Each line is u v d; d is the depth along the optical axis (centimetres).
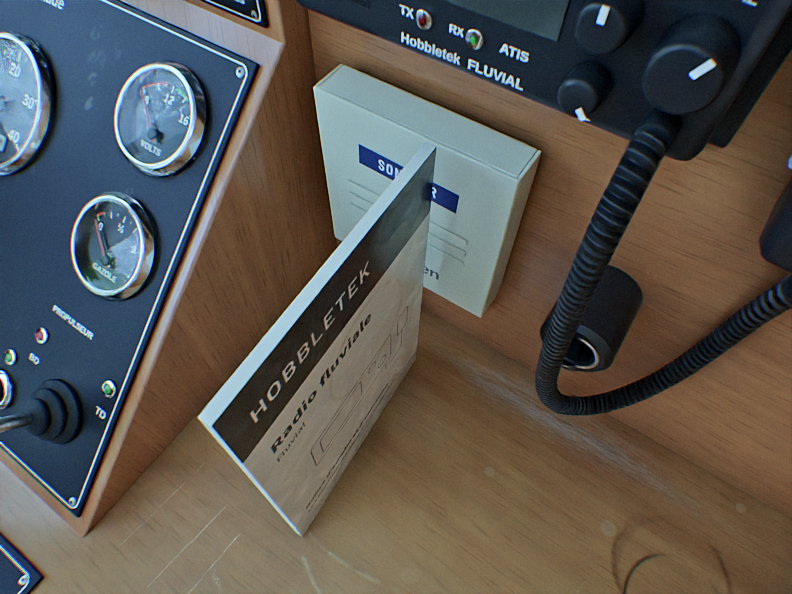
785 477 32.7
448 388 40.2
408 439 38.0
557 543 34.5
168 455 37.1
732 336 25.6
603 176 24.8
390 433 38.2
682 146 18.0
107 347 32.4
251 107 28.6
